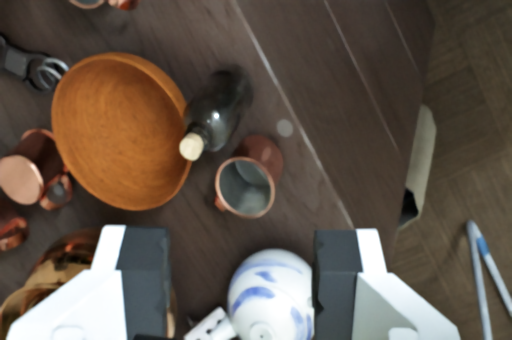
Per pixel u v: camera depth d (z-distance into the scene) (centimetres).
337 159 67.7
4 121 66.7
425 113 137.5
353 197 68.1
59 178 66.4
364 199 70.4
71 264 61.6
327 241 16.3
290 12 69.3
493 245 151.8
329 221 63.0
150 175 62.2
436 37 136.2
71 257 62.0
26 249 72.8
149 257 15.5
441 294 160.0
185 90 60.9
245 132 61.2
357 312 15.7
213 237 66.7
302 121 60.4
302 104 64.7
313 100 67.2
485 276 155.4
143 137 62.8
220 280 68.6
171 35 59.0
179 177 59.5
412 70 102.4
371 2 95.2
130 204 60.8
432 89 140.6
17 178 63.3
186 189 65.1
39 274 62.6
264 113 60.0
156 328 15.9
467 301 159.1
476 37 134.4
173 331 66.5
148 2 58.3
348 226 62.7
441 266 156.9
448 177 147.7
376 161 76.9
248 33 57.4
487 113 140.0
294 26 69.0
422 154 125.5
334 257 15.8
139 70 59.2
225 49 58.4
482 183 146.5
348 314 16.0
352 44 82.6
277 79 58.8
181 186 58.8
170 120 61.3
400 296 14.8
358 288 15.5
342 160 68.7
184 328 72.3
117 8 59.2
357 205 68.3
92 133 62.0
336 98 72.6
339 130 70.5
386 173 78.5
